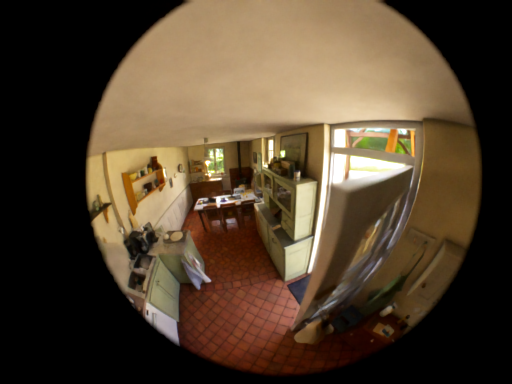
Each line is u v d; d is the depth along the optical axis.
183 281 1.101
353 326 0.477
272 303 1.185
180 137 1.418
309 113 0.848
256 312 0.993
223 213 3.043
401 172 0.318
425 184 0.392
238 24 0.093
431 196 0.347
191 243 1.512
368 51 0.136
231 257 2.086
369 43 0.108
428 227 0.336
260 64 0.257
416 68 0.089
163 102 0.298
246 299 1.206
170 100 0.313
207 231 2.792
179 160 3.306
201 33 0.082
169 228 1.966
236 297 1.207
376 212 0.254
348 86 0.354
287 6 0.059
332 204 0.200
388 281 0.509
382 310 0.361
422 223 0.387
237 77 0.315
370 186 0.199
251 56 0.213
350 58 0.189
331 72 0.283
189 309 0.656
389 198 0.290
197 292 1.054
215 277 1.504
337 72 0.276
